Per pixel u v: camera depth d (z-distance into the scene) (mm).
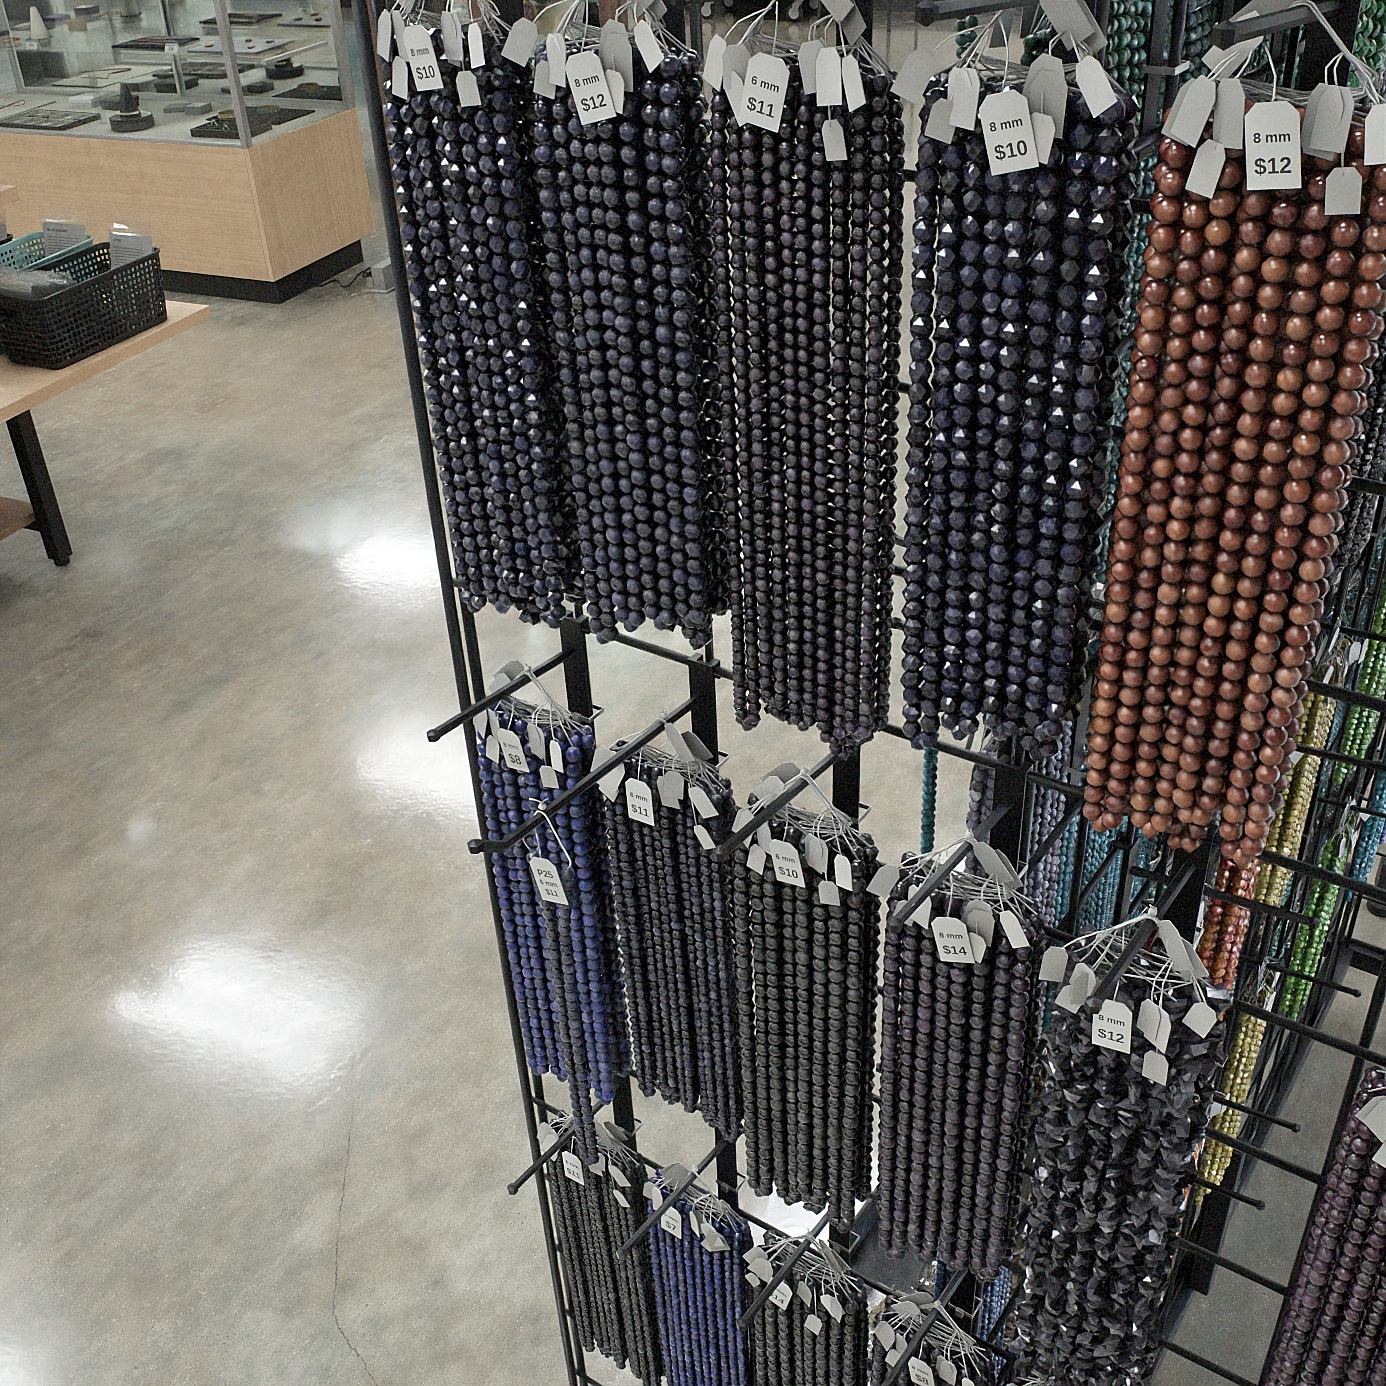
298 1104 2004
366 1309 1738
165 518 3517
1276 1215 1787
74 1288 1776
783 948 669
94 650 3024
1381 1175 529
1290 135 378
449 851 2438
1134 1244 607
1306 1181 1825
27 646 3050
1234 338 420
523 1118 1968
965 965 595
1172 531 458
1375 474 914
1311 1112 1914
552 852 731
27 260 3260
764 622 585
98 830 2525
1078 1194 623
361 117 7019
